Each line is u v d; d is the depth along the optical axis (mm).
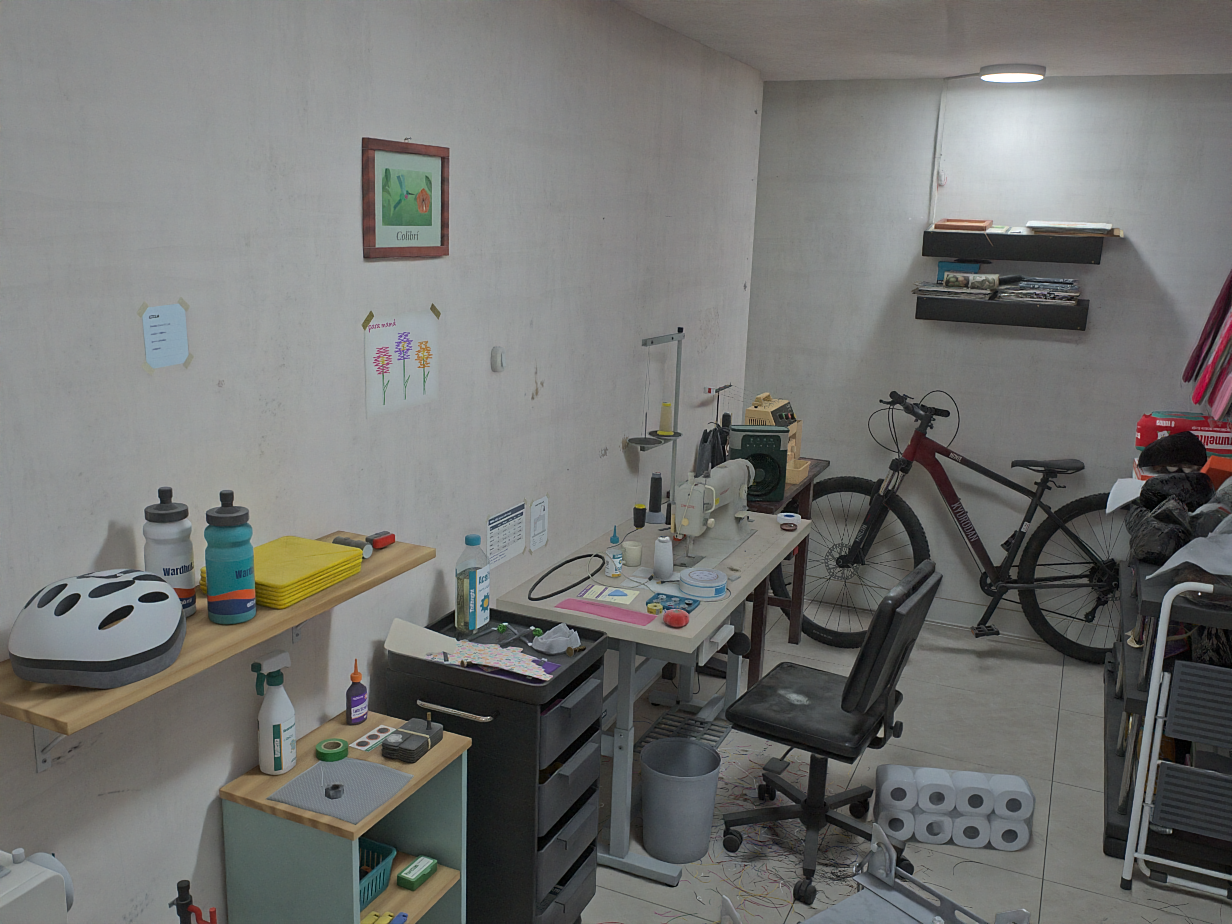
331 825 1886
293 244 2017
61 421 1605
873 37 3553
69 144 1559
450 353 2561
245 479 1978
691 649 2635
